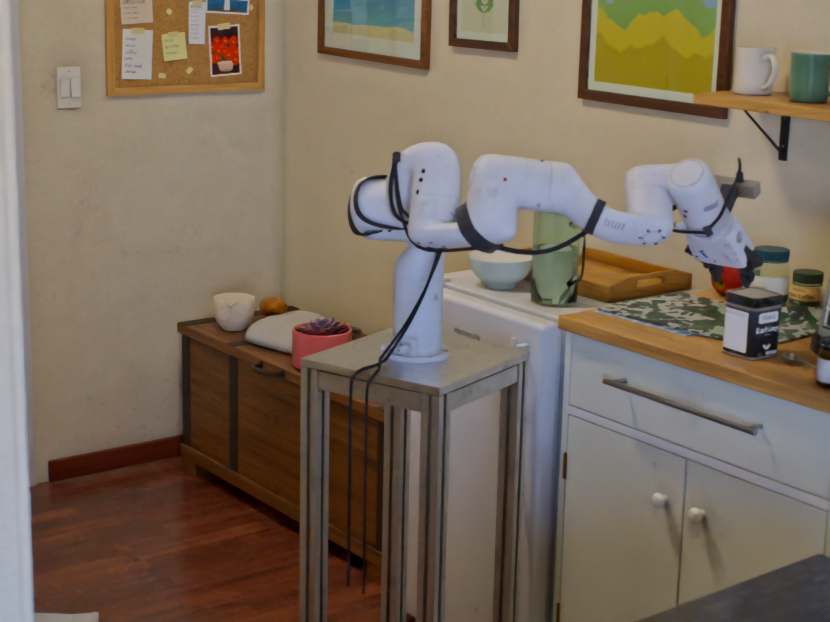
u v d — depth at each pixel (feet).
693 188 8.303
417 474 11.730
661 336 9.850
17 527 4.921
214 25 15.181
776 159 10.876
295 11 15.463
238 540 13.798
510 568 10.181
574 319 10.228
